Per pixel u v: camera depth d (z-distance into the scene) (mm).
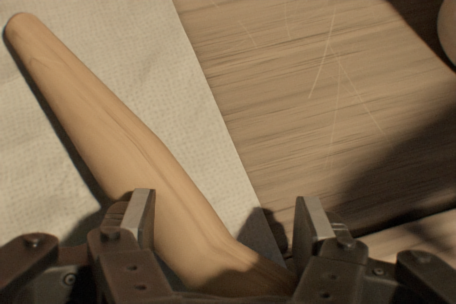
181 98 260
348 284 135
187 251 202
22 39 252
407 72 274
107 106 229
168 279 225
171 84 263
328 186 247
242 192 242
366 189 248
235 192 242
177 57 269
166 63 268
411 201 246
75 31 274
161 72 265
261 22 284
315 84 269
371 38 282
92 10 280
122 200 215
